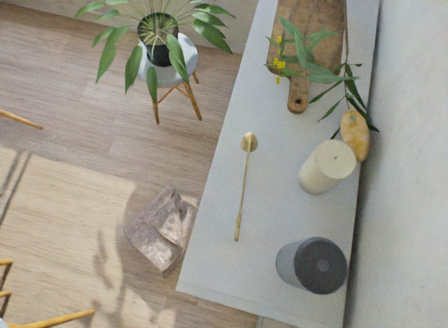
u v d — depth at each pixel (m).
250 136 0.564
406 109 0.492
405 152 0.461
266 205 0.560
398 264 0.407
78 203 1.626
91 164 1.702
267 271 0.521
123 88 1.871
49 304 1.458
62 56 1.958
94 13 1.960
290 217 0.552
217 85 1.871
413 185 0.417
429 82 0.443
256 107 0.630
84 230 1.577
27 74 1.913
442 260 0.328
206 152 1.720
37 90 1.872
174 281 1.489
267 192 0.568
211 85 1.872
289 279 0.428
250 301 0.505
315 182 0.501
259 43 0.686
